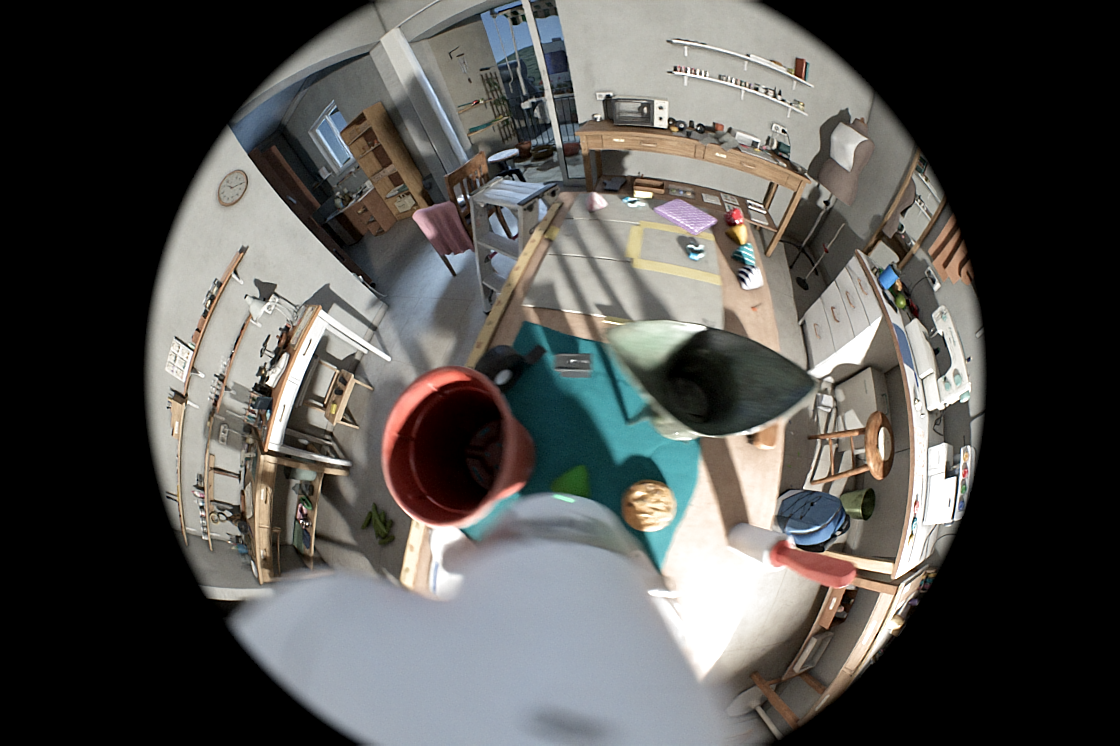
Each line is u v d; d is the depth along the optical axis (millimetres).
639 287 428
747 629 583
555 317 435
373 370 1603
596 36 534
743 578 218
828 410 929
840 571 64
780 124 656
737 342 166
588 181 1471
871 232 571
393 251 2332
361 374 1619
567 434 351
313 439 1237
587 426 351
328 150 1525
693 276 422
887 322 393
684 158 1367
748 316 375
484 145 2203
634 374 161
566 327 423
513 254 1004
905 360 301
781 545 156
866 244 663
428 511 198
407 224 2596
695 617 209
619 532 78
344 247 3127
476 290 1698
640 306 412
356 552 1046
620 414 350
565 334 416
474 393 279
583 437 346
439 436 300
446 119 1302
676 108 975
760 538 186
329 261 1167
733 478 284
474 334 1533
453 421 316
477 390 267
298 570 693
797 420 982
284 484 948
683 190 1481
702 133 966
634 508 286
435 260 1995
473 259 1868
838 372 884
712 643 178
